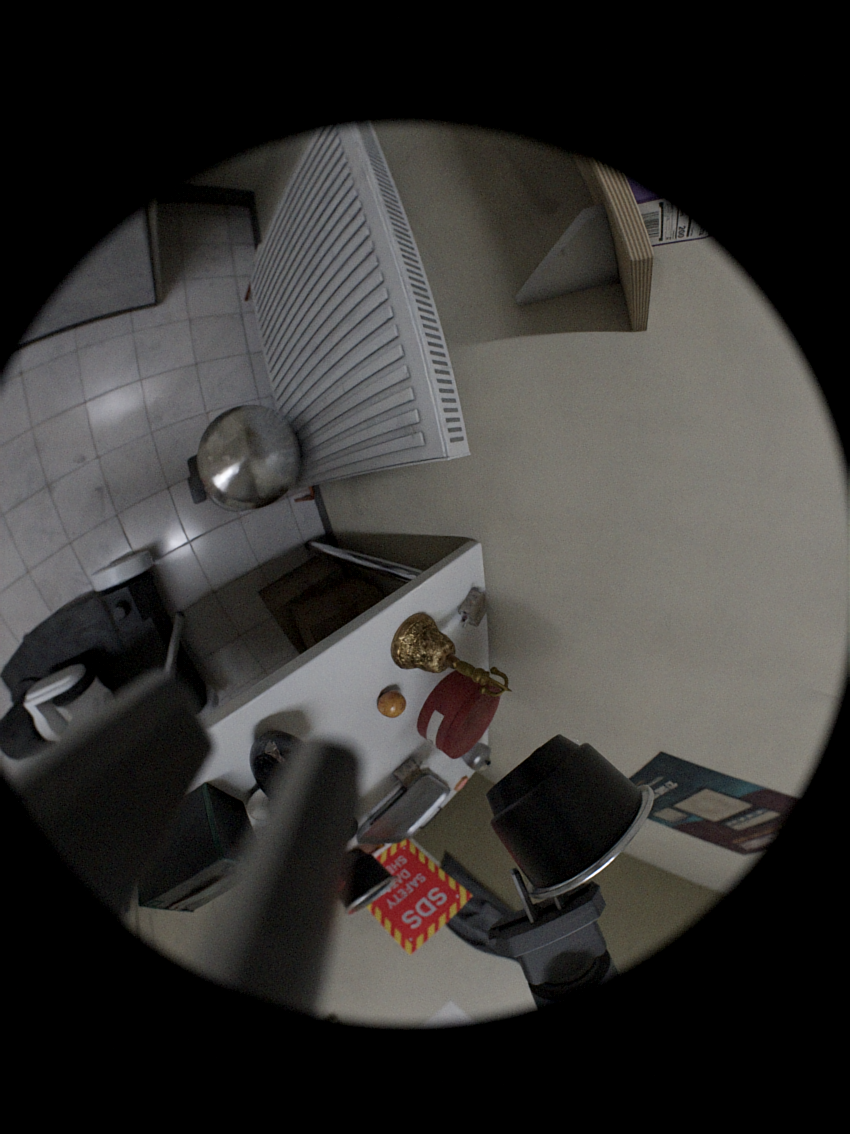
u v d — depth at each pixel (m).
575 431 0.252
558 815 0.131
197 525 0.658
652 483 0.206
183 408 0.517
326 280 0.247
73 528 0.345
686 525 0.190
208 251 0.294
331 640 0.289
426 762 0.510
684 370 0.115
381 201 0.117
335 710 0.298
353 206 0.129
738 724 0.155
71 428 0.266
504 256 0.158
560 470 0.295
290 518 0.891
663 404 0.153
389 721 0.378
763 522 0.106
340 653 0.288
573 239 0.069
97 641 0.358
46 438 0.211
